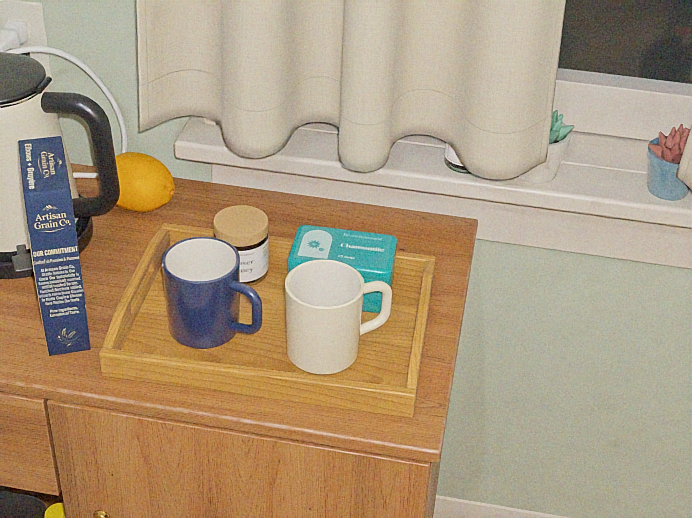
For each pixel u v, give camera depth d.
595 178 1.365
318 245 1.256
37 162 1.115
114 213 1.413
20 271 1.249
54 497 1.747
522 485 1.745
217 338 1.195
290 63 1.248
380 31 1.157
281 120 1.265
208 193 1.458
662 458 1.658
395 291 1.296
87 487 1.241
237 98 1.233
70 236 1.113
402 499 1.159
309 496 1.182
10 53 1.278
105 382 1.168
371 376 1.179
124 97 1.456
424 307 1.218
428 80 1.285
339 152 1.270
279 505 1.200
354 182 1.449
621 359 1.562
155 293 1.275
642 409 1.609
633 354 1.553
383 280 1.230
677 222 1.328
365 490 1.161
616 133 1.441
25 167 1.107
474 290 1.538
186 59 1.297
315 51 1.285
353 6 1.147
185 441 1.167
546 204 1.347
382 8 1.142
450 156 1.354
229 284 1.163
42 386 1.160
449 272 1.344
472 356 1.608
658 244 1.420
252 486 1.190
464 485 1.769
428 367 1.207
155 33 1.249
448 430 1.704
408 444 1.115
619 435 1.646
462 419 1.685
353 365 1.192
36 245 1.109
